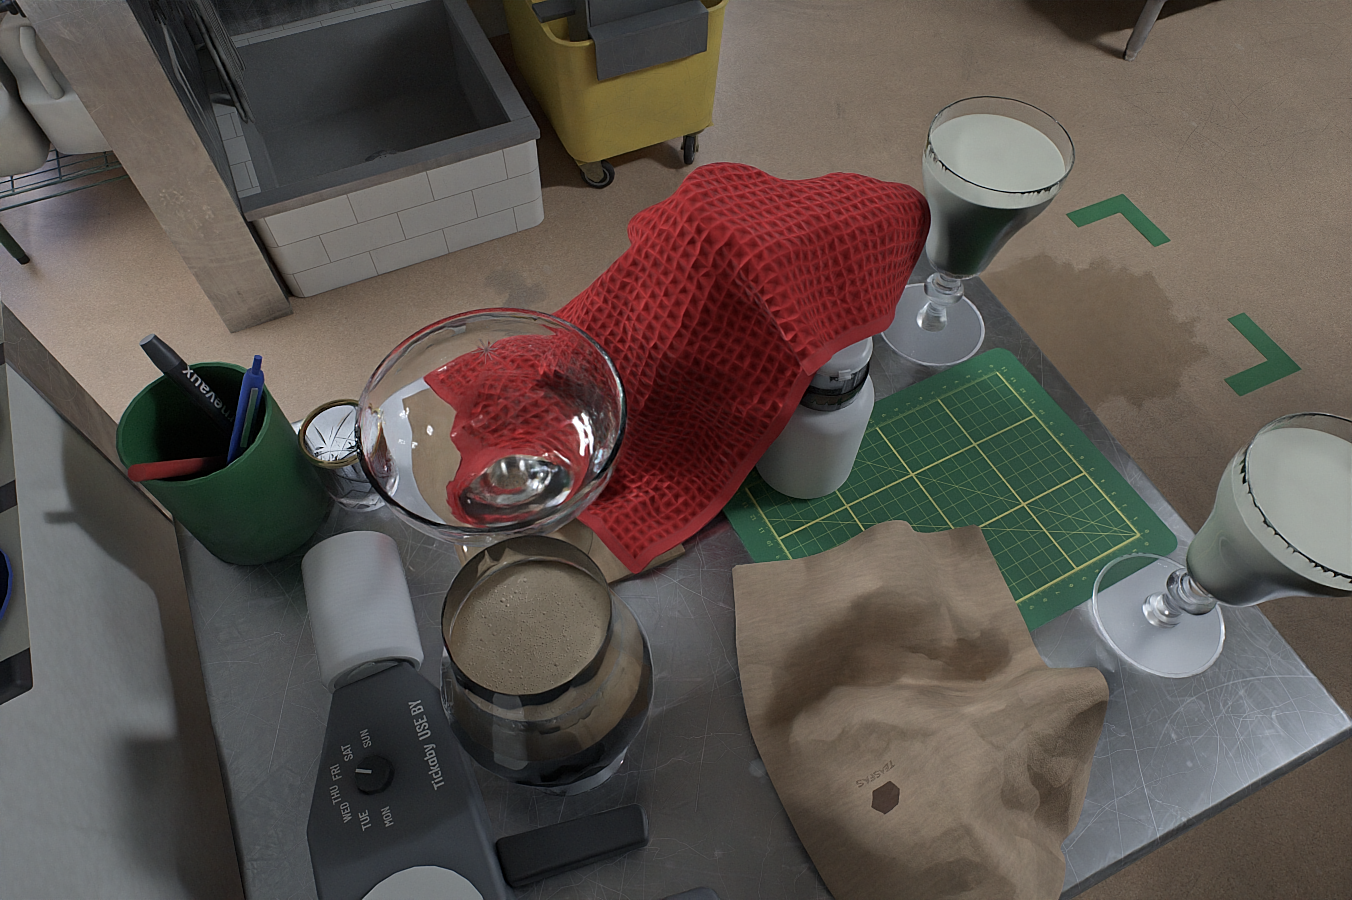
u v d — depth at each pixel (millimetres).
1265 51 2296
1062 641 519
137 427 486
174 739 489
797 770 477
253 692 497
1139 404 1708
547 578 375
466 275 1859
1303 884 1272
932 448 584
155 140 1406
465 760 454
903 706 459
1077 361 1760
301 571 536
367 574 480
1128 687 505
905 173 2038
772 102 2164
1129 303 1841
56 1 1201
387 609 474
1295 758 486
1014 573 538
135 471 422
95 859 369
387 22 1943
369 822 424
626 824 435
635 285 473
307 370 1727
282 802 467
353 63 1982
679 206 445
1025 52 2280
